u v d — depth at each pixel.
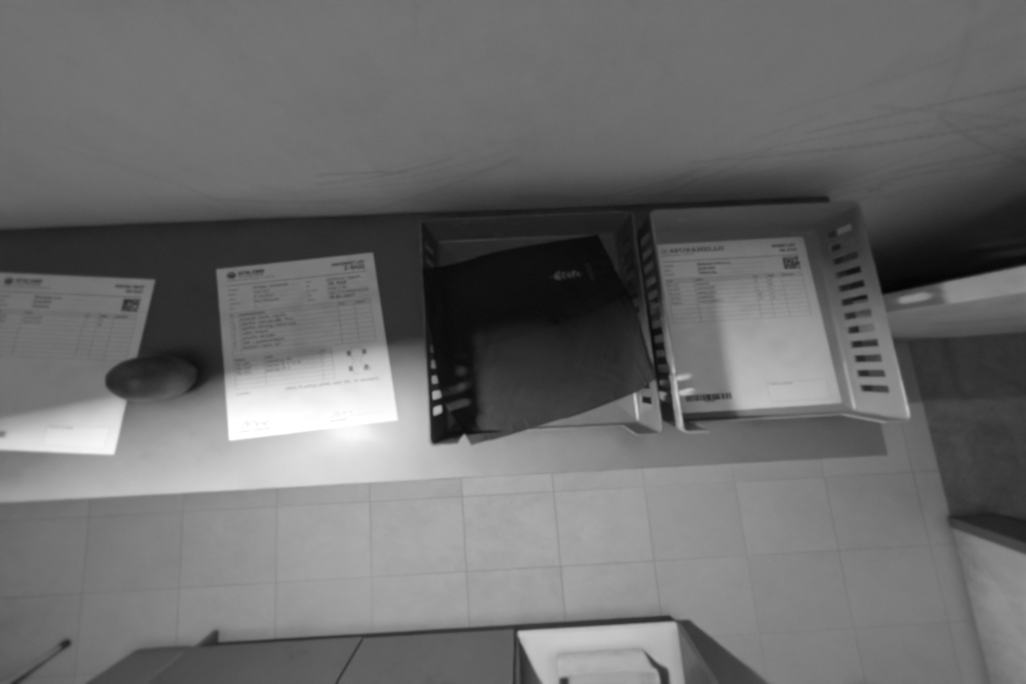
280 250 0.475
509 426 0.432
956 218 0.614
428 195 0.446
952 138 0.379
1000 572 1.140
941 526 1.260
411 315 0.464
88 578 1.213
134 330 0.457
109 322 0.459
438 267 0.454
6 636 1.185
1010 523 1.191
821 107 0.322
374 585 1.217
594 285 0.463
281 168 0.374
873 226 0.633
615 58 0.260
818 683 1.184
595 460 0.439
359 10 0.217
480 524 1.248
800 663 1.193
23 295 0.463
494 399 0.442
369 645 1.072
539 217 0.420
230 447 0.438
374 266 0.472
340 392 0.448
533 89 0.285
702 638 1.201
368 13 0.219
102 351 0.453
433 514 1.252
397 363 0.454
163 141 0.324
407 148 0.351
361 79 0.267
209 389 0.448
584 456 0.439
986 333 1.050
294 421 0.442
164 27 0.221
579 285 0.463
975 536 1.188
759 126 0.344
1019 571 1.095
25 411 0.441
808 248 0.477
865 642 1.204
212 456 0.436
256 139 0.328
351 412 0.444
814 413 0.443
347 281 0.469
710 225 0.467
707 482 1.275
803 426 0.447
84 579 1.212
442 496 1.261
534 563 1.231
